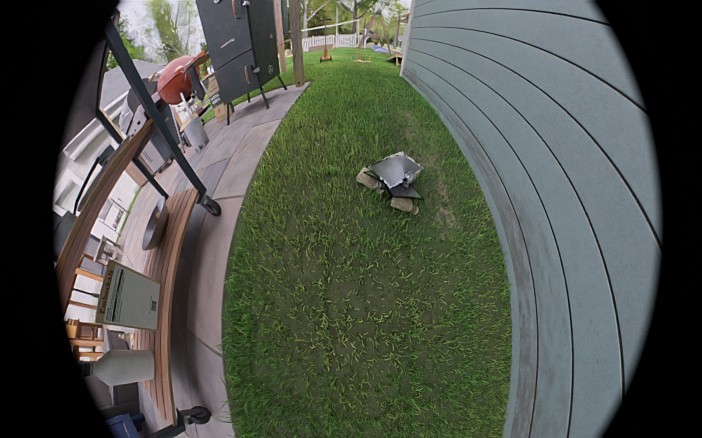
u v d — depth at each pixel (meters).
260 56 0.560
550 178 0.169
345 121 0.722
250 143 0.686
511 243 0.407
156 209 0.204
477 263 0.444
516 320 0.290
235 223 0.463
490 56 0.248
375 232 0.471
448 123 0.844
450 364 0.295
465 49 0.384
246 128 0.786
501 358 0.242
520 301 0.298
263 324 0.317
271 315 0.335
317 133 0.674
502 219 0.463
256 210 0.480
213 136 0.823
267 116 0.838
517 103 0.234
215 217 0.464
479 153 0.597
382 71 1.594
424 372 0.285
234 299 0.329
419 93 1.174
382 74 1.452
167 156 0.628
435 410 0.208
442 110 0.879
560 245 0.134
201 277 0.342
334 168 0.580
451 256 0.442
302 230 0.451
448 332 0.340
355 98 0.922
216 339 0.259
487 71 0.322
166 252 0.200
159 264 0.169
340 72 1.392
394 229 0.487
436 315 0.372
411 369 0.288
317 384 0.273
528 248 0.300
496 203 0.512
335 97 0.903
